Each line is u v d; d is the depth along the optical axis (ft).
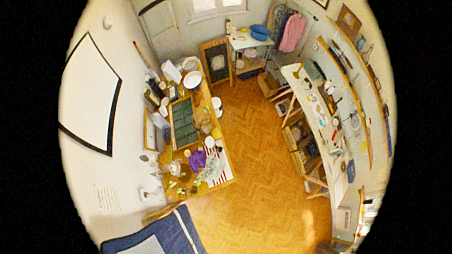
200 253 1.510
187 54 4.651
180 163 2.423
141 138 1.990
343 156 2.100
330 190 1.894
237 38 4.155
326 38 2.328
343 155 2.115
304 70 3.584
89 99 0.441
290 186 4.123
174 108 2.940
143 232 0.658
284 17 2.992
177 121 2.791
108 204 0.400
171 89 3.046
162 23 2.762
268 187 4.225
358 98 1.461
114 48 1.038
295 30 3.372
